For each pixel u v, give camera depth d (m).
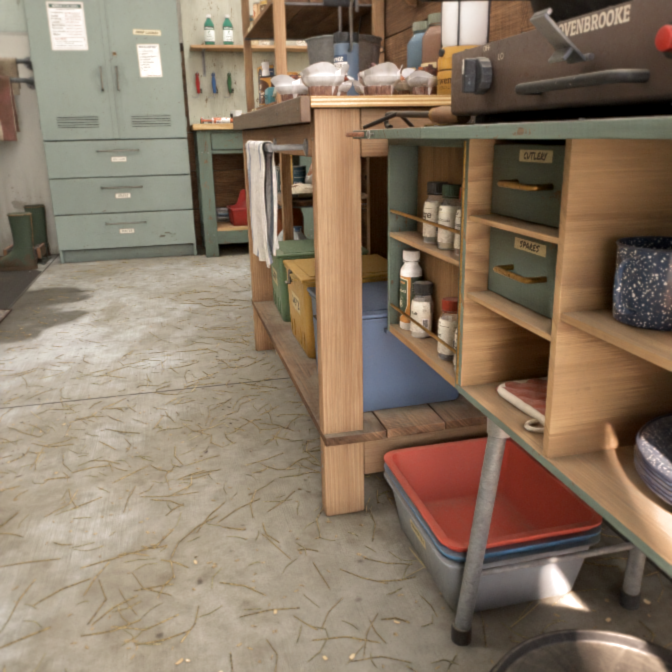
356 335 1.364
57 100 4.250
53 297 3.573
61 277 4.090
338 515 1.470
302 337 1.937
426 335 1.194
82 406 2.102
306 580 1.257
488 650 1.078
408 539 1.377
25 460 1.755
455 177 1.061
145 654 1.086
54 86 4.225
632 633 1.108
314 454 1.752
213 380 2.302
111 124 4.365
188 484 1.615
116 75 4.256
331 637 1.114
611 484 0.698
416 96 1.238
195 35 4.758
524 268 0.832
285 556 1.331
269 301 2.550
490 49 0.726
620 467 0.733
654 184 0.692
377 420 1.471
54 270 4.315
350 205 1.286
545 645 0.885
